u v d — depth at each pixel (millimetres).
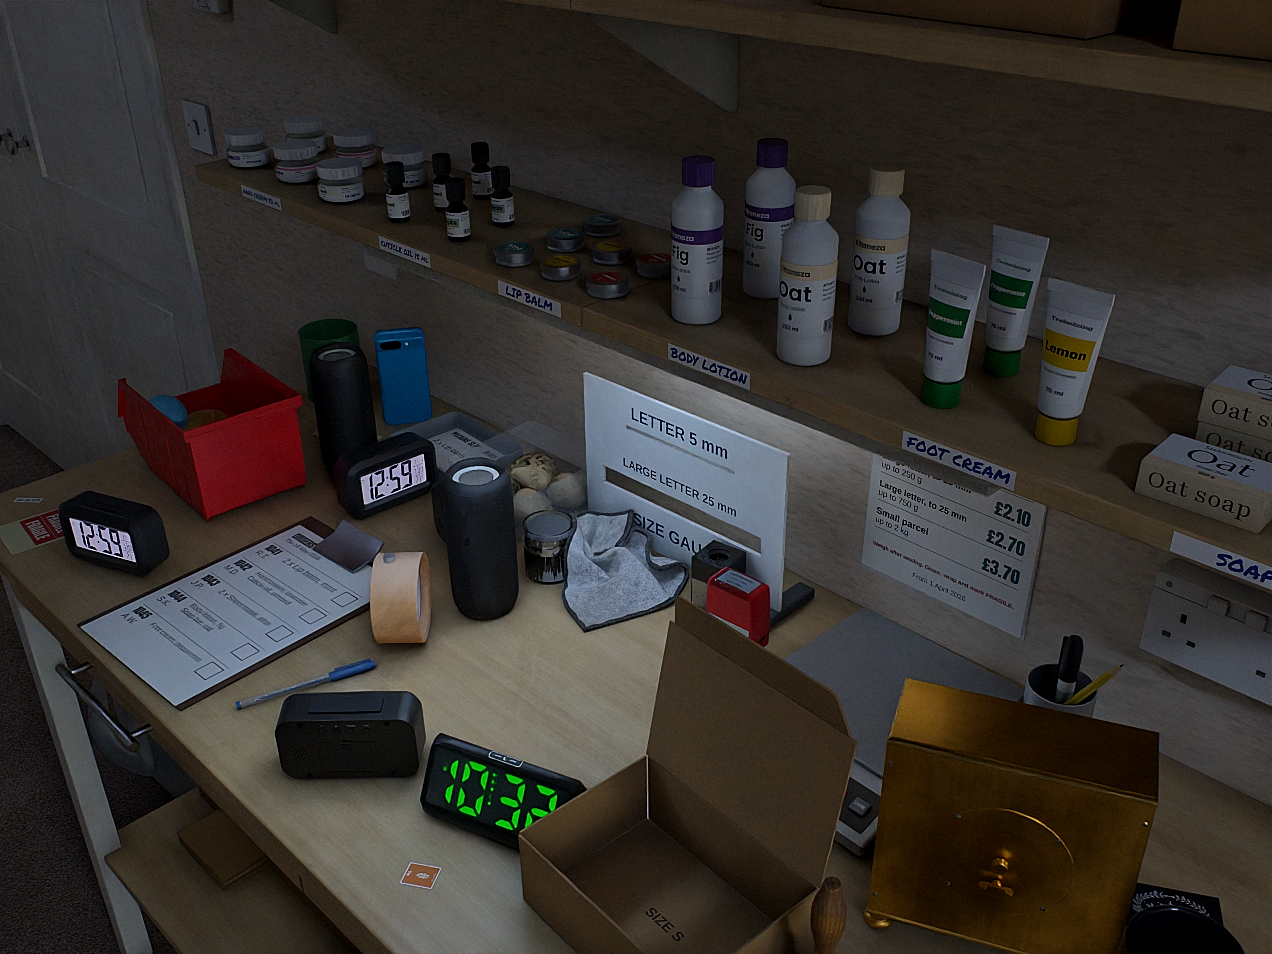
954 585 1302
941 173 1139
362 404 1649
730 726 997
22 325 3372
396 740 1148
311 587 1454
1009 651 1283
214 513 1589
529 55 1488
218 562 1505
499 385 1788
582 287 1259
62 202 2805
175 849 1938
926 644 1280
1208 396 902
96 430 3218
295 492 1662
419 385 1815
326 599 1432
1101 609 1183
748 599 1246
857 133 1190
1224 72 710
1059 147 1048
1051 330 914
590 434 1505
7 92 2806
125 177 2510
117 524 1447
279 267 2149
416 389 1817
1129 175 1013
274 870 1891
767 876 998
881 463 1314
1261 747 1113
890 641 1285
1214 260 988
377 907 1036
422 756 1199
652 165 1405
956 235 1151
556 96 1479
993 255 1028
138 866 1908
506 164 1594
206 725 1244
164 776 2281
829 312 1057
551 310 1244
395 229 1438
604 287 1220
